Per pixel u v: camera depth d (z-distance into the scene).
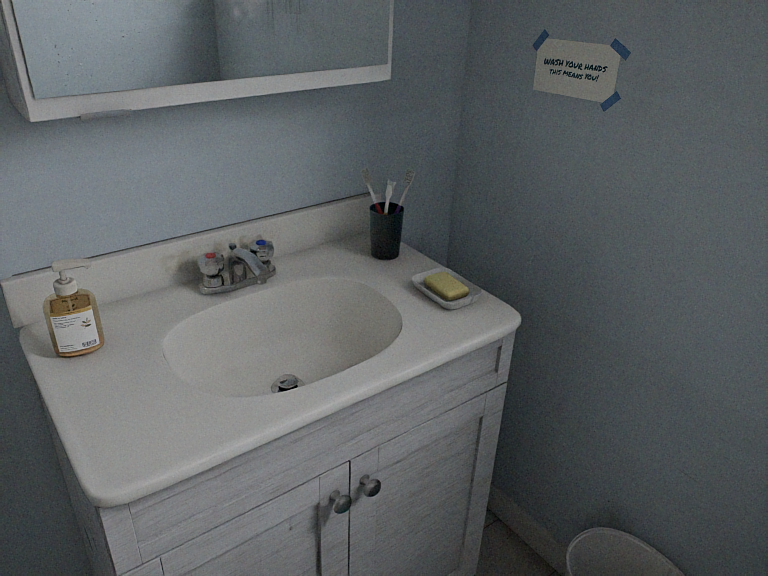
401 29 1.288
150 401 0.904
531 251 1.423
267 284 1.212
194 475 0.838
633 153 1.154
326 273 1.259
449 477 1.262
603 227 1.250
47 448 1.200
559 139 1.277
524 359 1.538
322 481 1.008
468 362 1.132
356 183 1.384
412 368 0.995
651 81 1.089
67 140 0.997
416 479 1.190
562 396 1.468
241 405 0.904
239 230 1.231
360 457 1.042
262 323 1.219
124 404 0.897
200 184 1.164
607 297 1.288
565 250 1.343
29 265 1.041
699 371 1.166
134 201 1.103
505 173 1.422
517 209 1.422
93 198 1.059
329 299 1.263
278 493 0.956
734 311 1.082
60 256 1.066
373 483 1.047
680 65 1.042
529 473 1.641
